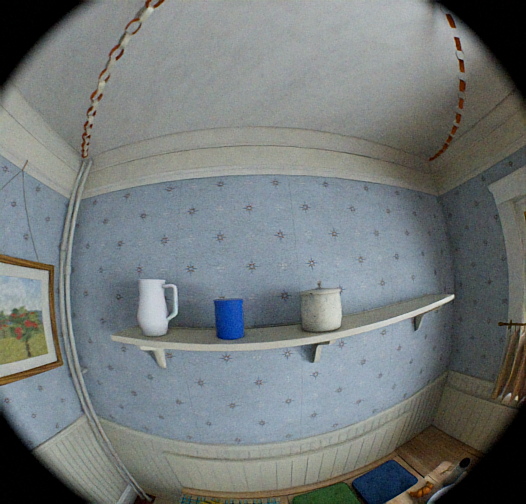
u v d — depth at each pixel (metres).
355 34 0.276
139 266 0.729
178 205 0.792
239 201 0.814
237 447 0.569
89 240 0.726
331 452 0.575
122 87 0.422
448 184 0.821
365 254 0.811
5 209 0.238
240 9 0.224
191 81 0.510
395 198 0.893
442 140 0.680
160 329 0.540
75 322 0.635
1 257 0.223
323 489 0.409
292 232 0.804
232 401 0.647
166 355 0.667
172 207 0.789
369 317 0.626
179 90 0.541
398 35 0.204
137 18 0.124
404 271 0.813
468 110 0.350
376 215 0.857
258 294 0.747
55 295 0.582
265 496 0.424
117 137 0.695
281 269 0.772
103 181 0.791
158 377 0.640
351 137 0.867
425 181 0.960
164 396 0.621
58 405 0.312
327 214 0.833
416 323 0.751
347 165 0.901
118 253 0.730
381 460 0.515
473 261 0.672
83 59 0.191
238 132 0.833
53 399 0.302
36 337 0.369
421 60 0.262
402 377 0.700
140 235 0.754
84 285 0.681
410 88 0.435
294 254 0.787
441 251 0.864
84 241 0.722
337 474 0.519
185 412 0.613
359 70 0.439
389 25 0.179
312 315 0.567
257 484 0.495
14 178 0.260
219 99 0.633
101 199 0.771
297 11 0.229
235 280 0.751
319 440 0.609
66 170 0.636
